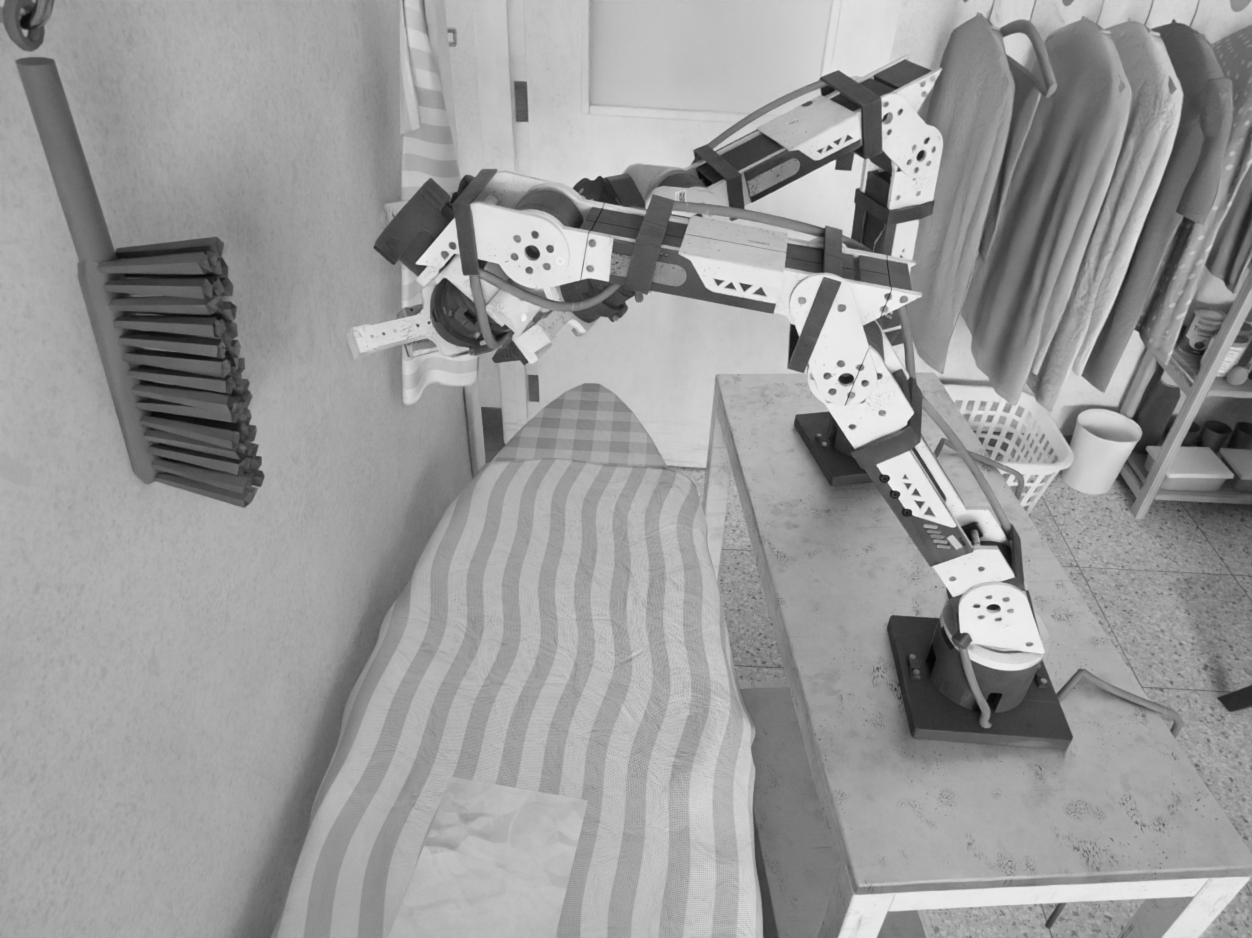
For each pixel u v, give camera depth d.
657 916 0.712
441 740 0.834
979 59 1.773
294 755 0.841
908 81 0.863
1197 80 1.714
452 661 0.908
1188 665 2.115
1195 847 0.746
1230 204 1.836
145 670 0.578
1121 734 0.833
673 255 0.623
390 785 0.795
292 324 0.785
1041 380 2.099
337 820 0.764
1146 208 1.722
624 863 0.745
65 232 0.480
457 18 2.088
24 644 0.464
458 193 0.720
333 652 0.934
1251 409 2.668
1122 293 1.923
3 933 0.461
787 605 0.948
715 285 0.630
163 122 0.569
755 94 2.014
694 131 2.057
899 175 0.912
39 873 0.486
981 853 0.734
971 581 0.760
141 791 0.581
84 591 0.511
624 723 0.856
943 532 0.729
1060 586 0.987
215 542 0.663
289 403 0.787
